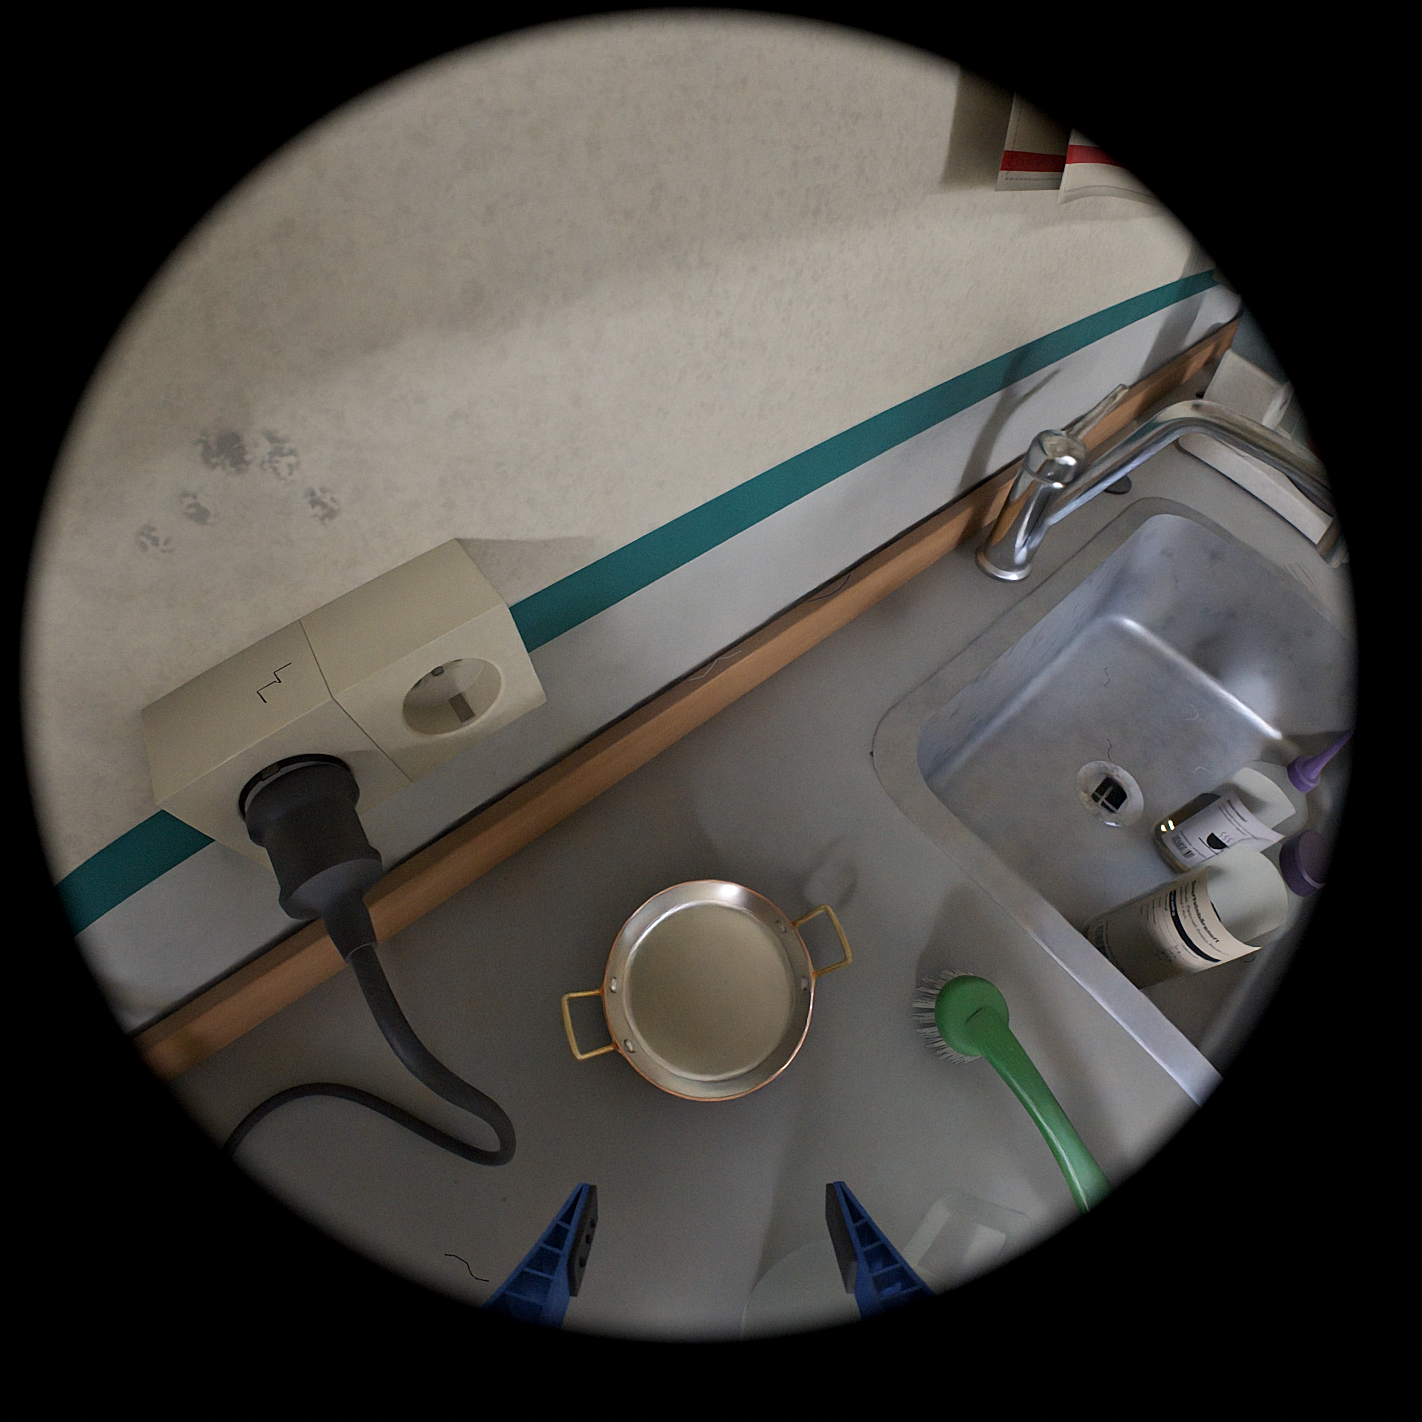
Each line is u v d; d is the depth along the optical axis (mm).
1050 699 624
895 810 395
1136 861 515
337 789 191
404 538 211
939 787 568
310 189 124
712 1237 261
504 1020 327
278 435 160
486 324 179
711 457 286
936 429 410
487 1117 194
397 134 127
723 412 271
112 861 206
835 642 482
